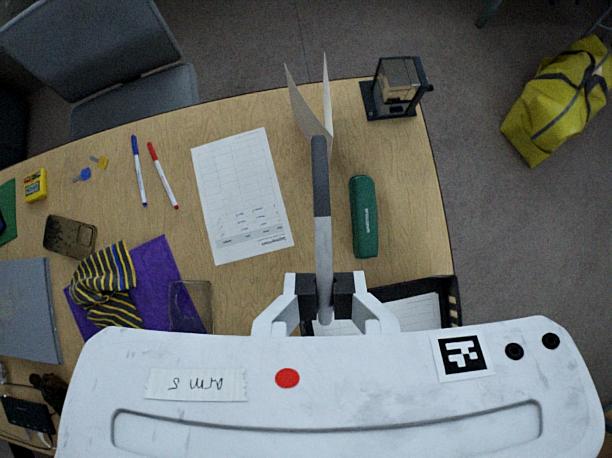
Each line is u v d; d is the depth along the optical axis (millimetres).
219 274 590
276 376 108
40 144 1396
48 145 1393
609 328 1265
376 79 564
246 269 590
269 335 133
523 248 1314
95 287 544
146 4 654
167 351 116
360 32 1410
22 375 573
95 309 550
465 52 1398
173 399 99
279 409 98
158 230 598
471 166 1349
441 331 121
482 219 1329
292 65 1398
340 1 1429
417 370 107
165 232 597
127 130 617
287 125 611
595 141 1353
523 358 104
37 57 634
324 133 448
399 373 107
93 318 547
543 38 1408
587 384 83
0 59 1031
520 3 1430
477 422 89
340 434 92
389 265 587
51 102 1416
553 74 1108
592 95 1096
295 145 607
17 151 1283
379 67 519
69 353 578
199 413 96
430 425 91
